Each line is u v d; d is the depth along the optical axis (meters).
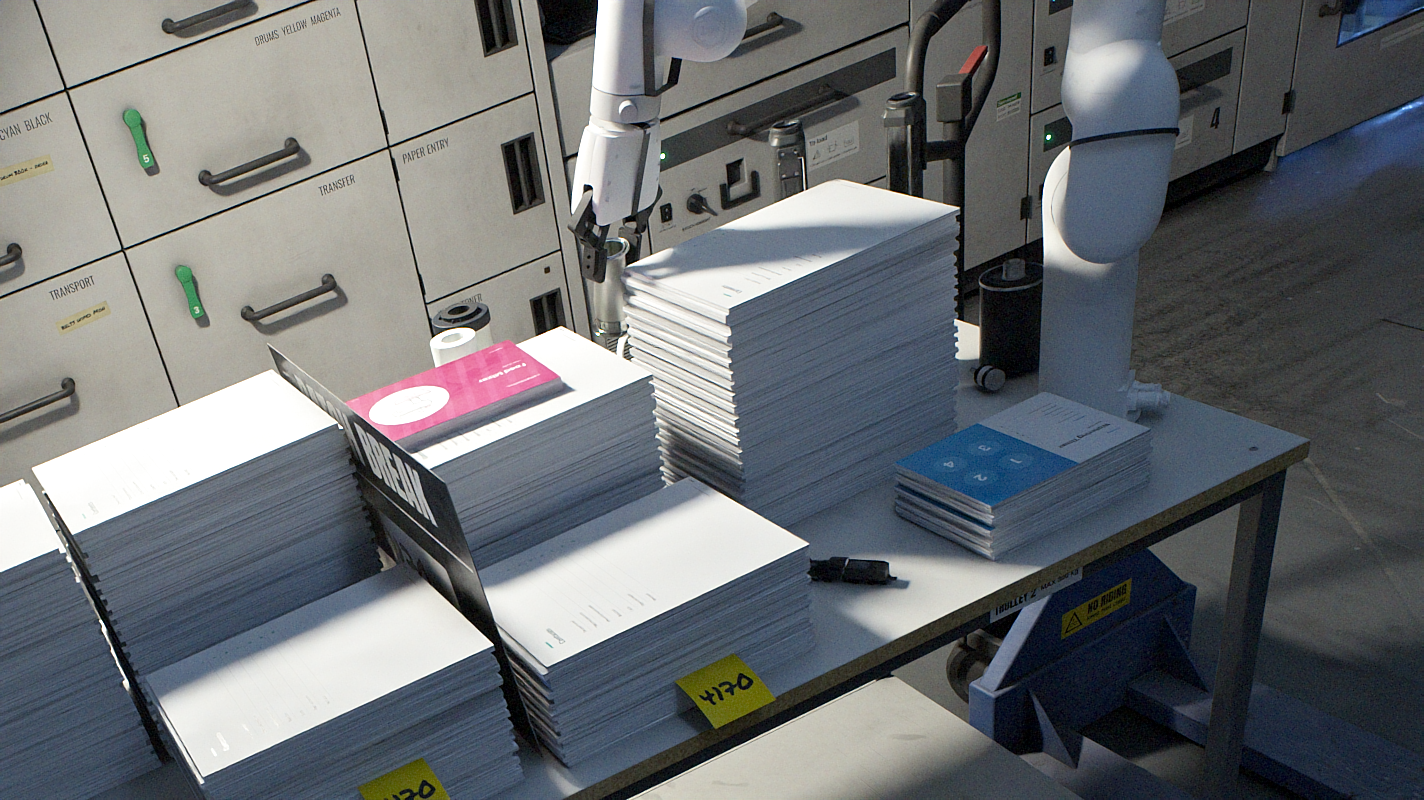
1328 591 2.672
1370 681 2.465
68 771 1.562
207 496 1.455
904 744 2.340
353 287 3.225
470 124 3.138
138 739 1.575
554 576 1.466
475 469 1.515
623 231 1.669
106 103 2.841
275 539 1.511
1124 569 2.356
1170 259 3.873
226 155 2.977
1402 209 3.762
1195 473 1.540
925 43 1.916
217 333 3.160
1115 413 1.643
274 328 3.204
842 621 1.494
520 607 1.437
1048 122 3.727
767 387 1.554
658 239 3.470
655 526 1.493
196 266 3.069
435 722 1.345
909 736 2.352
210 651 1.444
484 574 1.505
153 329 3.104
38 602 1.448
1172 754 2.449
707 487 1.528
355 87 3.006
